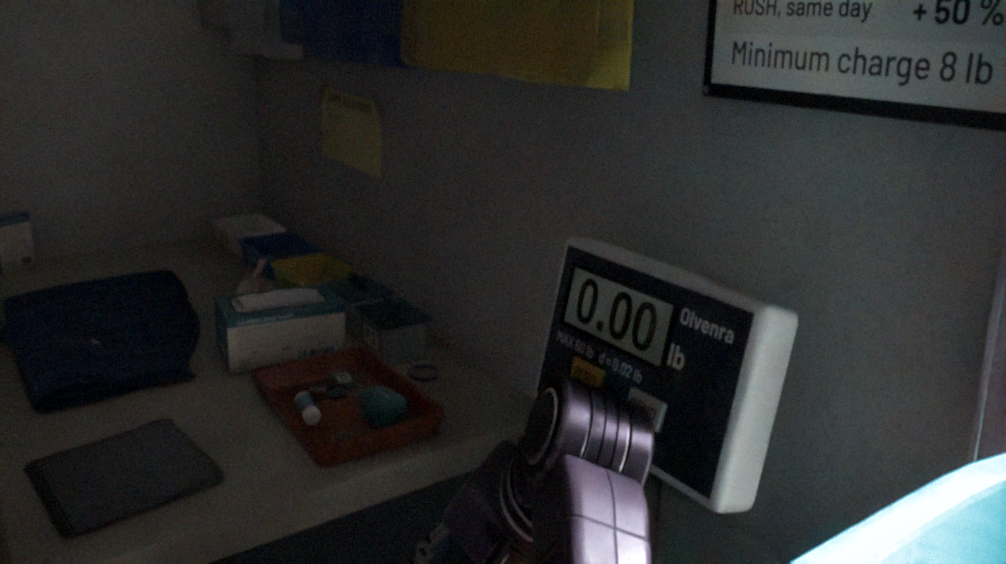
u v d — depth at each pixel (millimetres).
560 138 983
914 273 647
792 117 720
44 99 1594
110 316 1306
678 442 669
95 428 998
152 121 1715
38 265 1607
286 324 1163
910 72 617
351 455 928
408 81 1264
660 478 751
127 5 1644
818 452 741
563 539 482
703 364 657
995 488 370
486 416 1044
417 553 724
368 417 1006
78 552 773
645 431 548
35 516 826
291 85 1653
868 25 640
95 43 1625
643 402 696
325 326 1191
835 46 664
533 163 1032
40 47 1573
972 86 583
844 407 714
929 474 658
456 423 1026
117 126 1679
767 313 621
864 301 686
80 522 800
